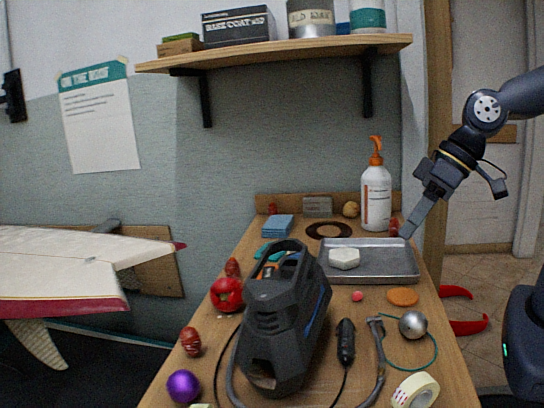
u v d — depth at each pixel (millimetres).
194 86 968
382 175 801
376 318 504
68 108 1061
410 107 869
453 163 475
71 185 1161
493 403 876
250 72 928
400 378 398
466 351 1426
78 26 963
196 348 462
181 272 1188
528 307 558
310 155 975
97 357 1062
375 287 610
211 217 1095
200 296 1207
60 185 1172
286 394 383
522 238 2085
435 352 427
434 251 1153
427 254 1162
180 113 1002
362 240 766
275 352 350
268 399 391
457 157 473
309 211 971
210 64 807
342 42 646
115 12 930
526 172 1981
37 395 871
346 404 371
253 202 1052
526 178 1985
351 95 901
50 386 914
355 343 475
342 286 626
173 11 904
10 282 562
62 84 1036
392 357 436
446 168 459
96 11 937
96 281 560
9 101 1051
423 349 441
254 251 803
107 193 1141
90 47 980
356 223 907
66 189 1172
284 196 1010
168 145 1042
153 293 1232
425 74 843
